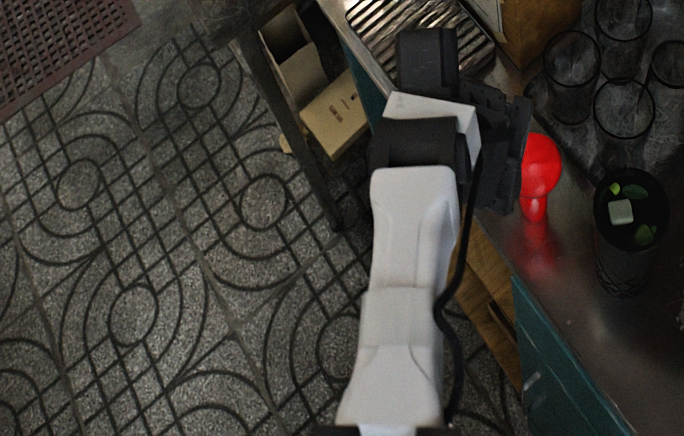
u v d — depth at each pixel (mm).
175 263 1971
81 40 2385
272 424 1736
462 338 1742
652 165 988
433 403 451
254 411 1757
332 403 1731
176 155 2125
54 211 2118
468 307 1685
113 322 1929
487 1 1061
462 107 624
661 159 989
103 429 1807
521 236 982
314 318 1831
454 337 488
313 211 1963
